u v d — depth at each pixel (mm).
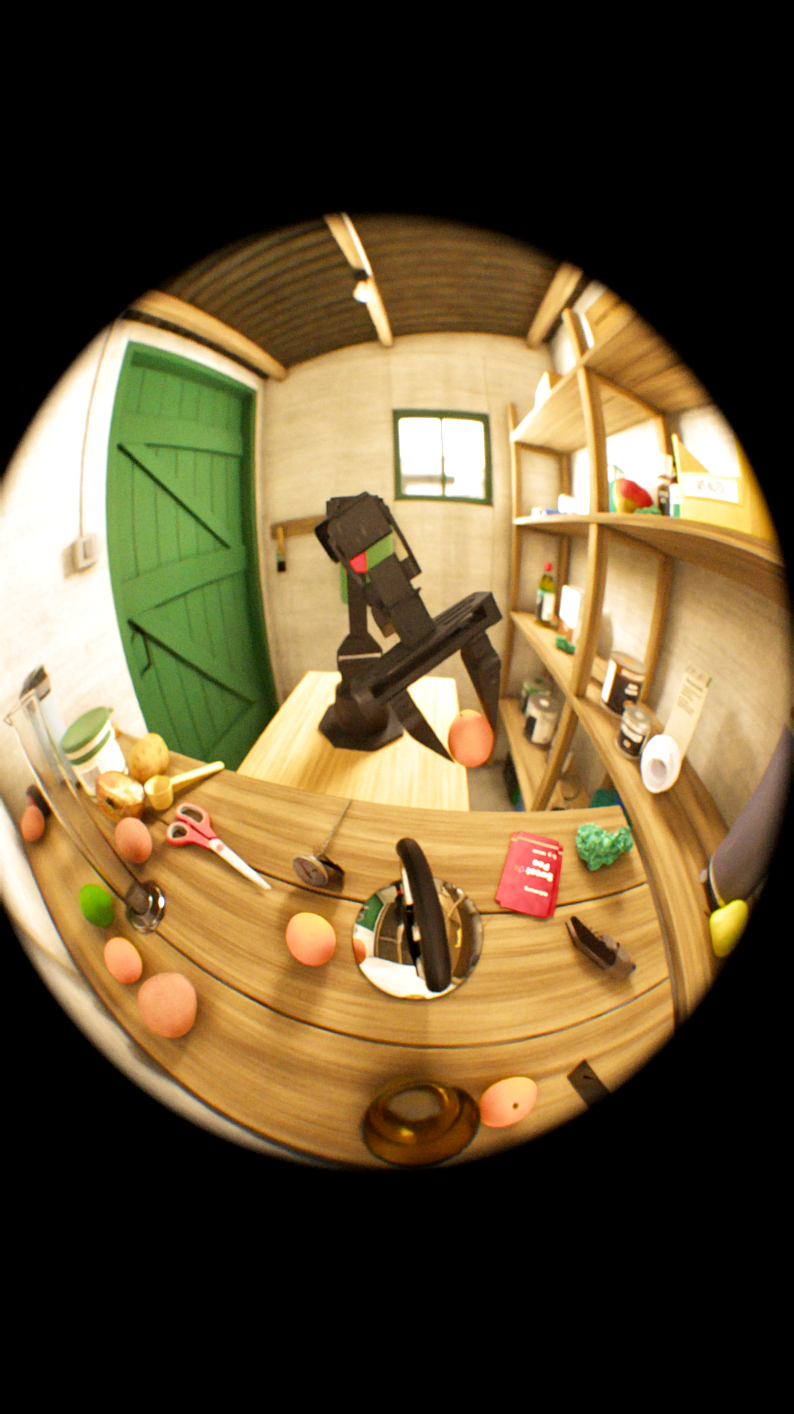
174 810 356
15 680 213
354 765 573
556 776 702
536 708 1060
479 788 1506
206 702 1160
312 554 1374
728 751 210
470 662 282
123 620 606
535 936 209
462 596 1327
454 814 373
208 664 1135
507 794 1444
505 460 991
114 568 529
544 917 222
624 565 633
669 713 444
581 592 807
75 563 367
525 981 168
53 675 350
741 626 170
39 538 218
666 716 456
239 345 532
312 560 1387
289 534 1323
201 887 260
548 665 771
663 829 245
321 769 564
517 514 1055
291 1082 90
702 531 131
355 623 597
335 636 1544
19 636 216
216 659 1215
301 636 1581
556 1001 136
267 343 642
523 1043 110
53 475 185
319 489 1220
